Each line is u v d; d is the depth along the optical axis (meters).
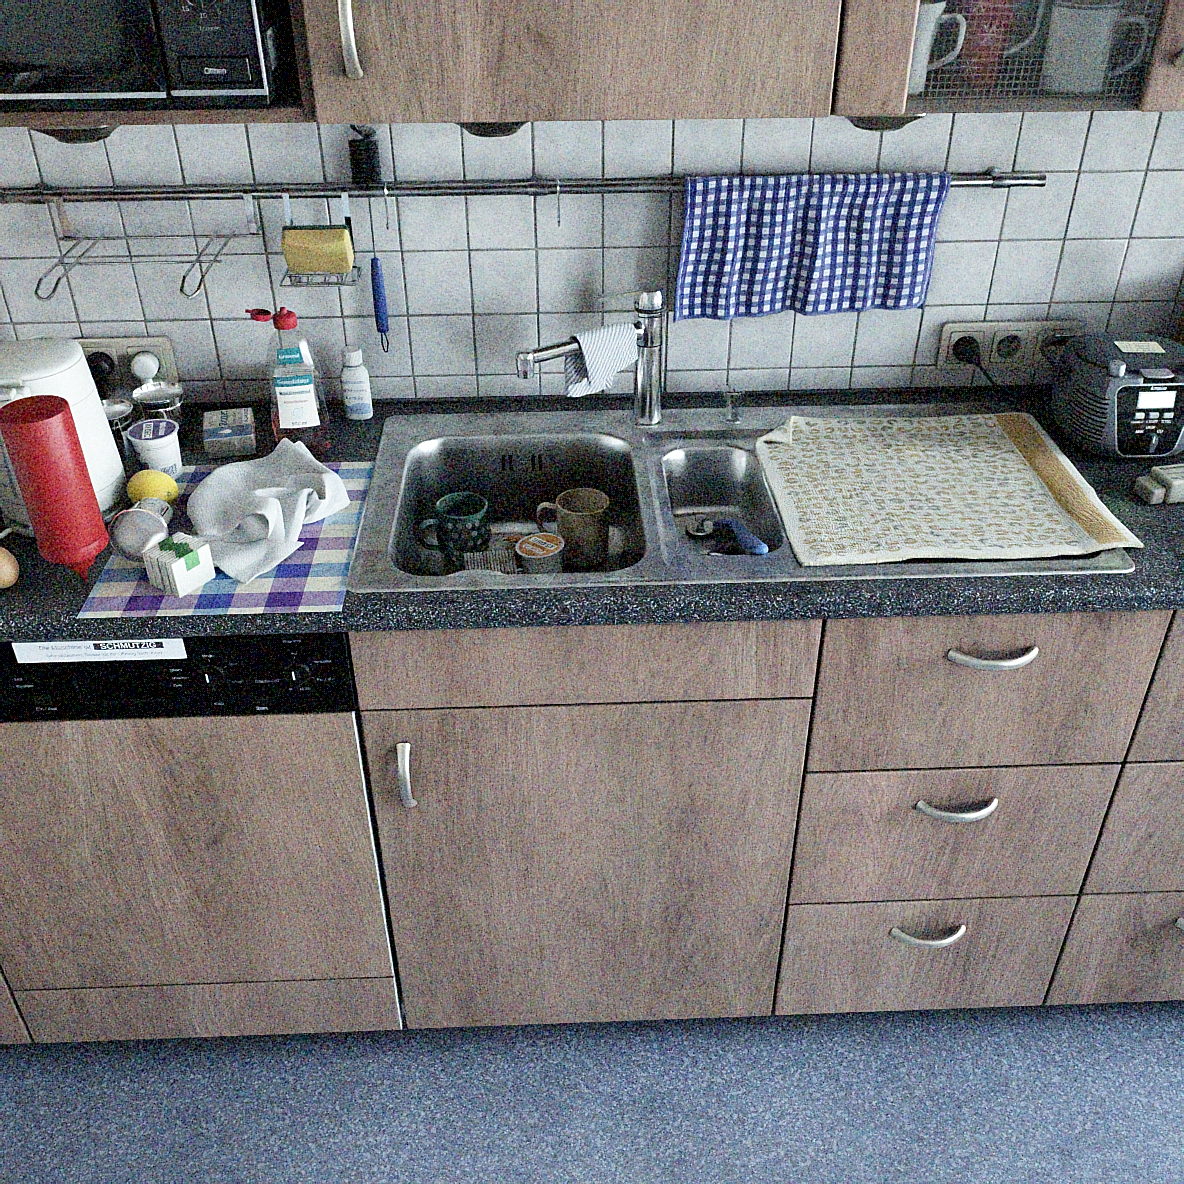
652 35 1.313
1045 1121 1.881
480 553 1.748
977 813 1.646
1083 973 1.898
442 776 1.603
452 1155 1.839
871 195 1.702
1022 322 1.867
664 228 1.770
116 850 1.657
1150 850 1.741
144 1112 1.902
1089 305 1.865
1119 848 1.736
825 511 1.608
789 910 1.784
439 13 1.292
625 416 1.855
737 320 1.856
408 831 1.659
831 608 1.447
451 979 1.843
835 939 1.826
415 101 1.342
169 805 1.613
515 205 1.742
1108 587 1.454
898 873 1.748
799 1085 1.936
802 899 1.771
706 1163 1.827
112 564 1.505
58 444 1.333
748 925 1.800
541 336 1.858
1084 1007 2.057
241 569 1.485
